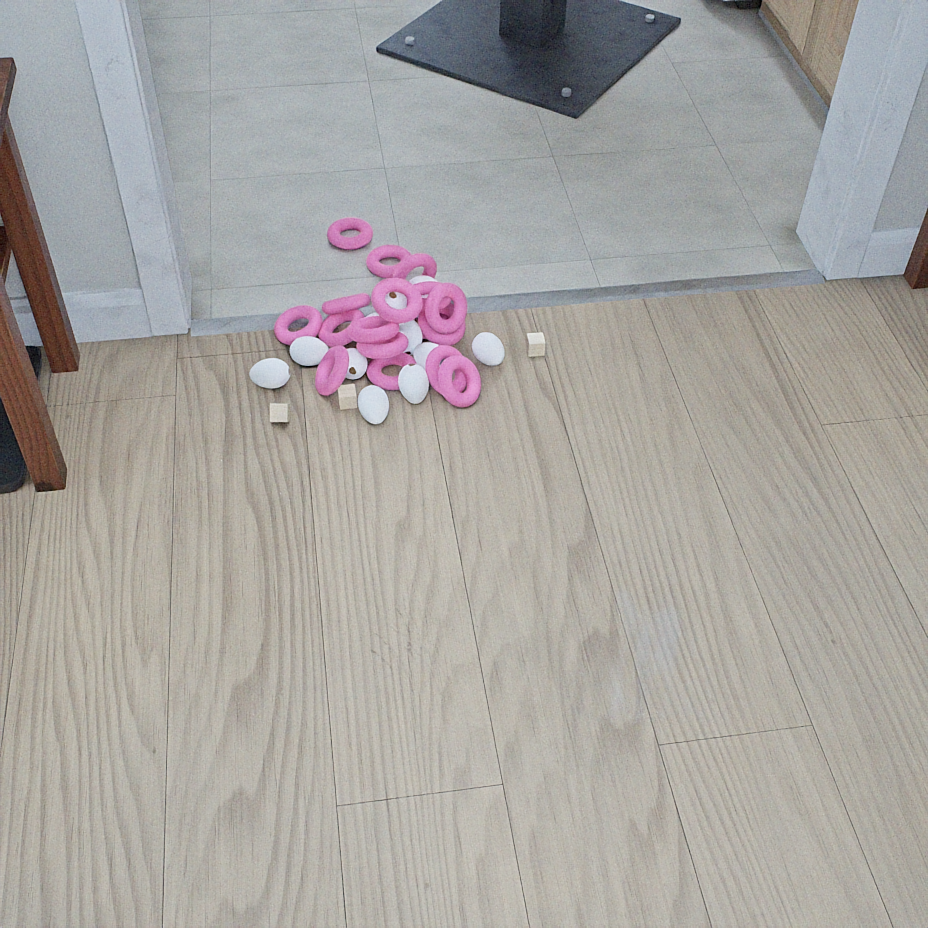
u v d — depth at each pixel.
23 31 1.406
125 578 1.448
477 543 1.495
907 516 1.539
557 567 1.471
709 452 1.612
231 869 1.197
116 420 1.634
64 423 1.629
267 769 1.274
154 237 1.629
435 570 1.464
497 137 2.149
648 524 1.522
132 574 1.452
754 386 1.704
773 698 1.346
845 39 1.994
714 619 1.421
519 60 2.319
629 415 1.659
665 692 1.349
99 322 1.723
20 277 1.659
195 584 1.443
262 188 2.025
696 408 1.671
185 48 2.355
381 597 1.434
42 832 1.221
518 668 1.368
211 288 1.837
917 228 1.835
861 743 1.309
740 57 2.369
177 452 1.595
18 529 1.498
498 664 1.371
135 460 1.583
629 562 1.478
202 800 1.248
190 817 1.235
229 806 1.244
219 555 1.475
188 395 1.671
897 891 1.194
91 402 1.659
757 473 1.587
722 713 1.332
